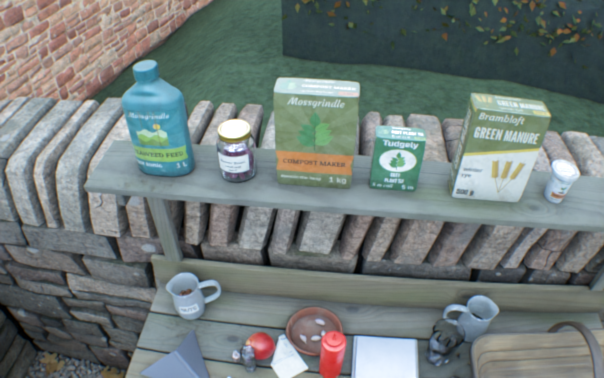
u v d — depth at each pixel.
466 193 0.811
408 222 1.087
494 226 1.048
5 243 1.438
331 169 0.812
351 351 1.144
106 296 1.514
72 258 1.385
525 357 1.040
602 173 1.065
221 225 1.160
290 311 1.239
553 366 1.045
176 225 1.204
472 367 0.965
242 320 1.217
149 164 0.850
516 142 0.719
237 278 1.234
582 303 1.154
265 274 1.205
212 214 1.146
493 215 0.787
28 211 1.230
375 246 1.142
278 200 0.820
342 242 1.180
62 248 1.344
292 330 1.187
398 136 0.763
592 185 0.847
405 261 1.165
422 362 1.111
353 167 0.889
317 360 1.126
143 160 0.848
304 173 0.827
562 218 0.777
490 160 0.752
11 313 1.867
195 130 1.210
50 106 1.357
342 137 0.762
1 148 1.166
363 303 1.247
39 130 1.240
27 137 1.218
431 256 1.165
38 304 1.656
